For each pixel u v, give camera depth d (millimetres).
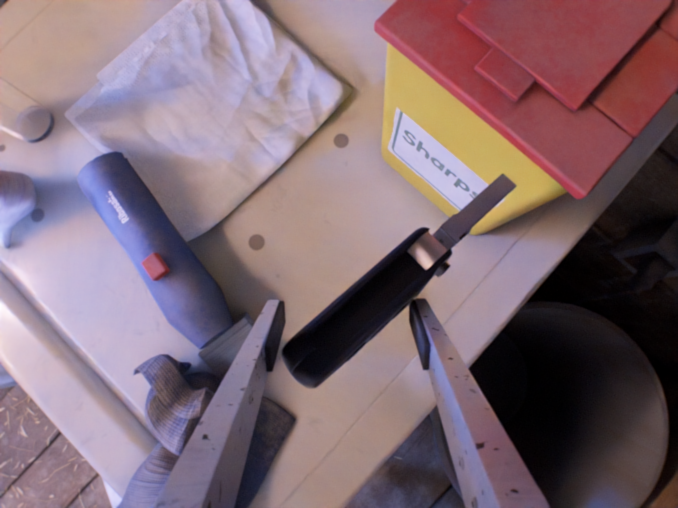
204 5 396
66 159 383
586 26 191
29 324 368
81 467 1159
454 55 195
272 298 360
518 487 76
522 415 1108
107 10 404
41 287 367
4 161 385
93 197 338
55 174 382
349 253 363
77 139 386
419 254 154
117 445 350
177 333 358
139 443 352
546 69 189
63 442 1170
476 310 354
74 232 373
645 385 714
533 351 1085
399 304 145
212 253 367
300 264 363
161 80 387
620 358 752
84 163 382
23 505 1148
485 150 222
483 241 361
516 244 361
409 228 365
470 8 194
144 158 369
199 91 384
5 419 1183
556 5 193
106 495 1147
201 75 386
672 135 458
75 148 384
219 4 394
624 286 787
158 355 327
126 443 350
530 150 189
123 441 351
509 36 192
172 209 356
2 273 385
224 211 365
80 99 390
